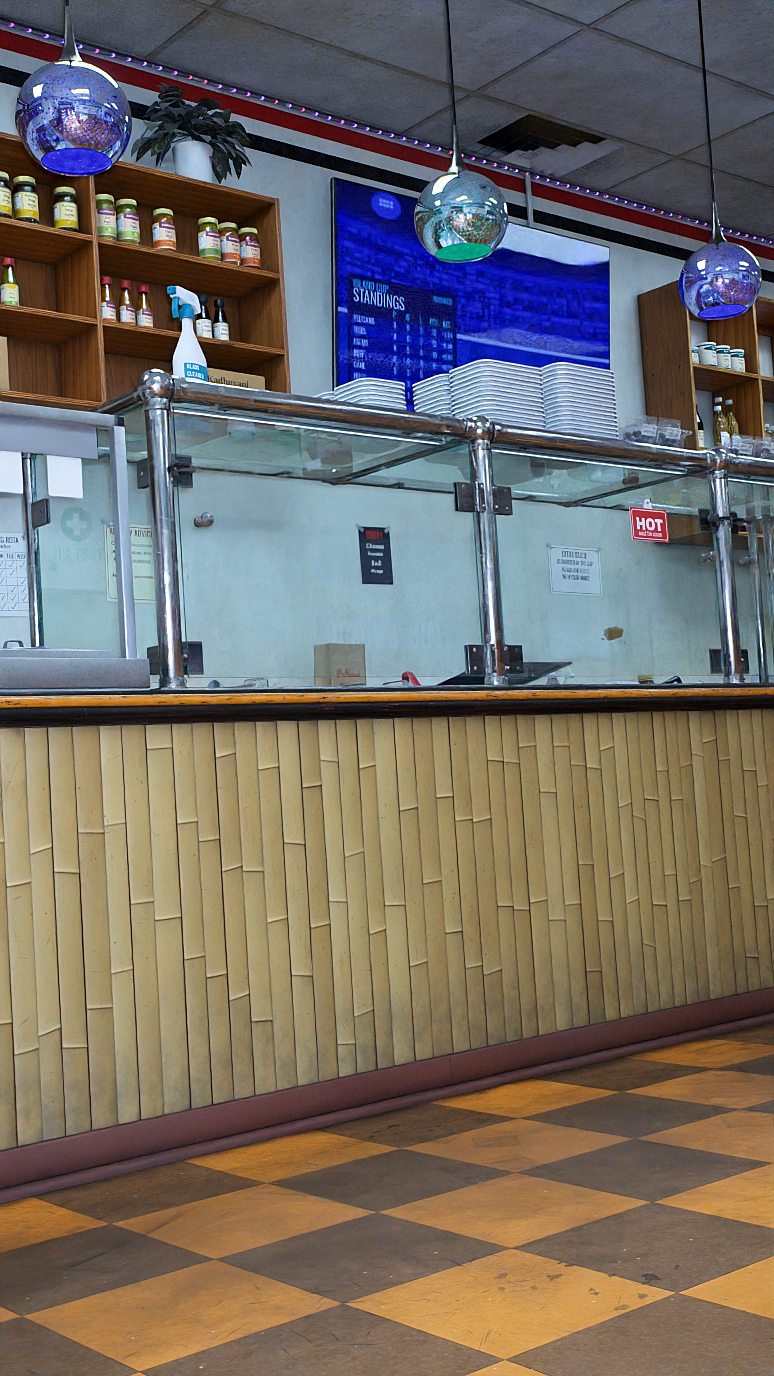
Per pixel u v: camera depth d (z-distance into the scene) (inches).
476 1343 73.70
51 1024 110.46
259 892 122.69
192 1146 116.13
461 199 158.16
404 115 248.61
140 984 115.27
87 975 112.65
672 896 153.65
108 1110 112.65
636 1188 99.29
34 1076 109.32
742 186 288.38
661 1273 82.25
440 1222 94.34
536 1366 70.38
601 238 285.41
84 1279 87.78
